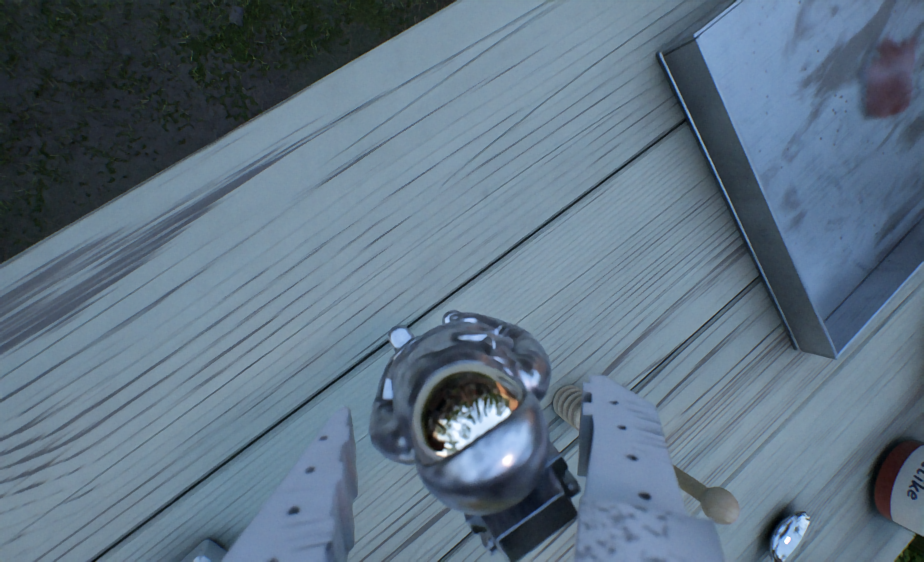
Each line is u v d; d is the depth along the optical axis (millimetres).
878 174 311
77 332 171
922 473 334
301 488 78
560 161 231
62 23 759
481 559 246
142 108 805
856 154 301
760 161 272
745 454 308
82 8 765
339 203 197
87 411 175
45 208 784
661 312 267
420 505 229
